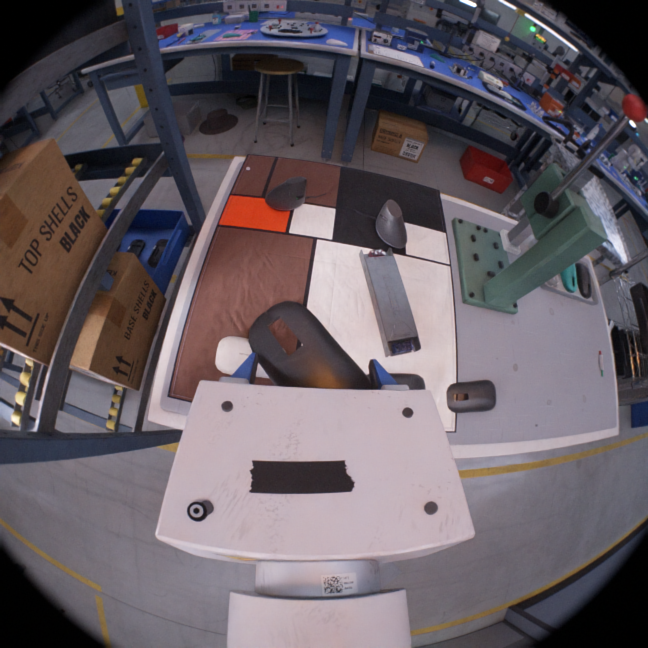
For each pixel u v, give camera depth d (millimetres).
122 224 475
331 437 122
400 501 98
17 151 225
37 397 587
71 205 332
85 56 195
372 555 80
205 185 1646
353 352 461
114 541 874
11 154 222
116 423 636
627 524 1048
